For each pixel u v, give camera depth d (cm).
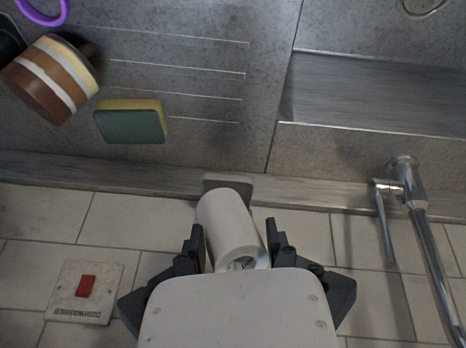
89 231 55.2
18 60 39.5
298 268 21.2
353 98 59.2
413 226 52.4
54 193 59.0
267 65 46.4
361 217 61.3
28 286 49.1
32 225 55.0
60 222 55.7
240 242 26.1
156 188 59.4
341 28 62.9
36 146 61.1
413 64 67.2
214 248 26.9
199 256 25.4
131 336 46.3
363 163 60.2
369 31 63.1
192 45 44.7
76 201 58.4
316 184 63.0
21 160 60.6
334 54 66.8
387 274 55.0
